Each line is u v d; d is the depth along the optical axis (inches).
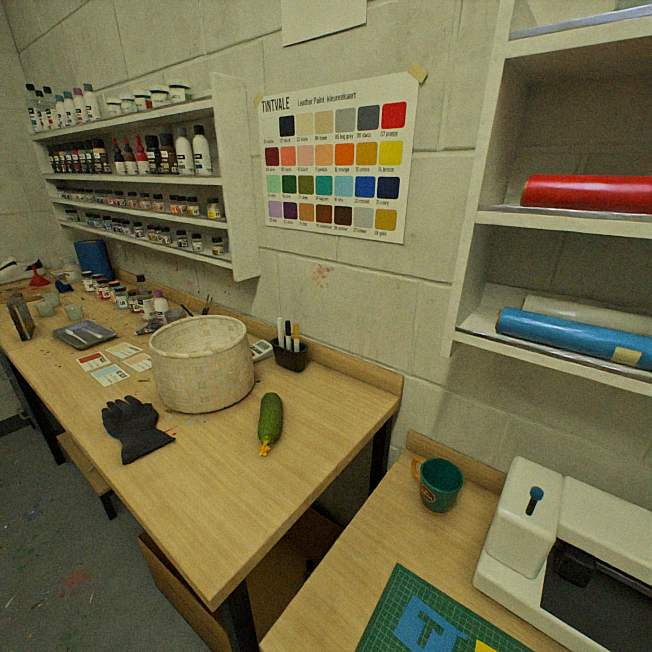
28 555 51.63
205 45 33.05
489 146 16.14
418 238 26.23
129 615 44.79
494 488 29.07
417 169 24.48
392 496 28.88
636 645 18.13
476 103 20.91
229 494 22.26
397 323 30.15
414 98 22.85
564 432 24.53
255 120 32.22
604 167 18.29
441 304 26.93
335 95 26.25
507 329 19.24
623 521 20.07
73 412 29.66
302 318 37.76
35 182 68.08
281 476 23.64
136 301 49.79
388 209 26.79
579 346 17.34
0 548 52.51
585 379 22.41
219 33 31.33
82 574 49.31
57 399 31.33
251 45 29.61
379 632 20.16
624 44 12.67
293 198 32.42
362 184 27.44
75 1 44.12
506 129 17.74
